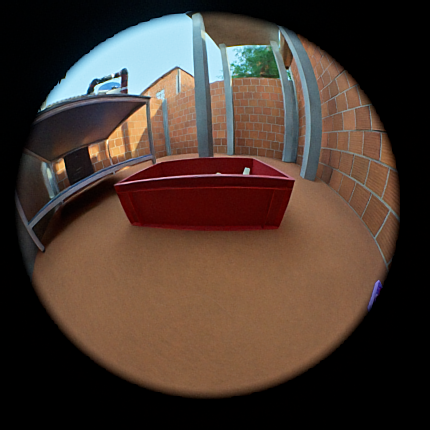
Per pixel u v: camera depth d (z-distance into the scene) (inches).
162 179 9.78
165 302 5.84
